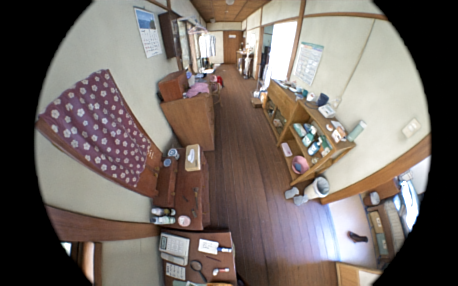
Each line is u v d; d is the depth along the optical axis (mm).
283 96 1279
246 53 2949
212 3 1312
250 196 1164
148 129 725
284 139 1573
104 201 240
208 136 1317
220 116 2048
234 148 1591
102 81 191
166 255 411
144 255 317
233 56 4904
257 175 1330
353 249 443
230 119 1991
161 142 934
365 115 466
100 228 156
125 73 390
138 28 334
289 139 1589
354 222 687
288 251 701
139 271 207
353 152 628
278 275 525
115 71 308
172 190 743
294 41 1065
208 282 346
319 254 583
